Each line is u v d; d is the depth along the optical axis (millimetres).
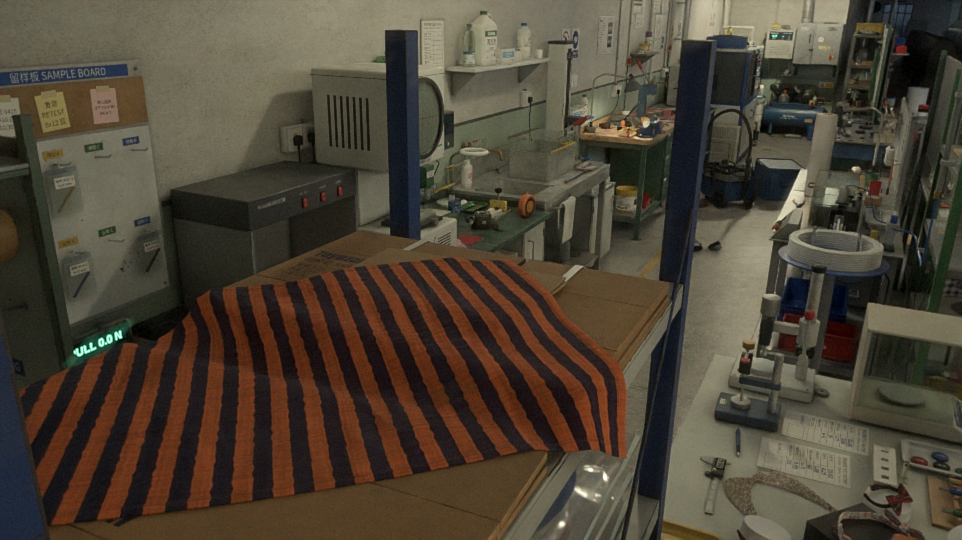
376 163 2878
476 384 646
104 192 2267
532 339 710
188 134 2549
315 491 514
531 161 4448
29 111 2020
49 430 578
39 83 2036
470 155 3899
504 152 4871
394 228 1135
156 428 583
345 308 769
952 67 4305
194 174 2601
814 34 10971
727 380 2250
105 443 562
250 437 574
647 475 1065
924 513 1666
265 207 2428
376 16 3409
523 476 535
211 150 2653
